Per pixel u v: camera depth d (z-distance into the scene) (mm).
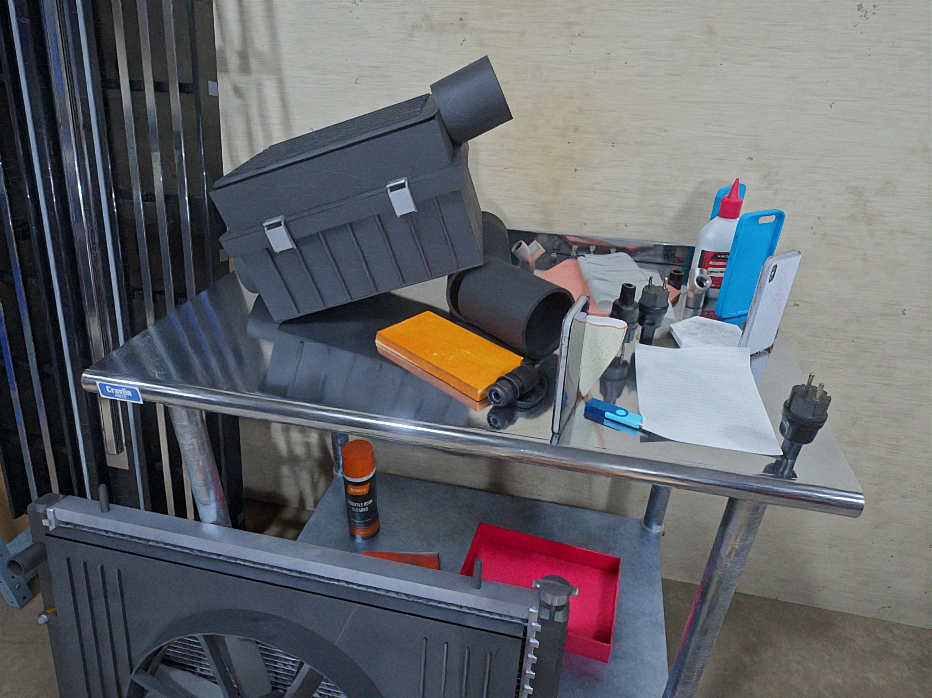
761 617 1462
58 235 1113
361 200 742
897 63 911
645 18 954
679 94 997
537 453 631
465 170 775
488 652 781
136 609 902
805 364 1182
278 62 1118
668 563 1529
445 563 1219
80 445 1256
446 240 778
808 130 981
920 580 1380
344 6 1044
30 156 1075
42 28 1016
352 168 734
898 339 1117
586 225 1141
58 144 1083
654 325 806
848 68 928
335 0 1042
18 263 1149
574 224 1146
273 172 737
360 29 1057
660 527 1309
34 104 1042
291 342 807
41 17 1009
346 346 801
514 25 1000
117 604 907
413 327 820
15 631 1385
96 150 1040
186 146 1015
